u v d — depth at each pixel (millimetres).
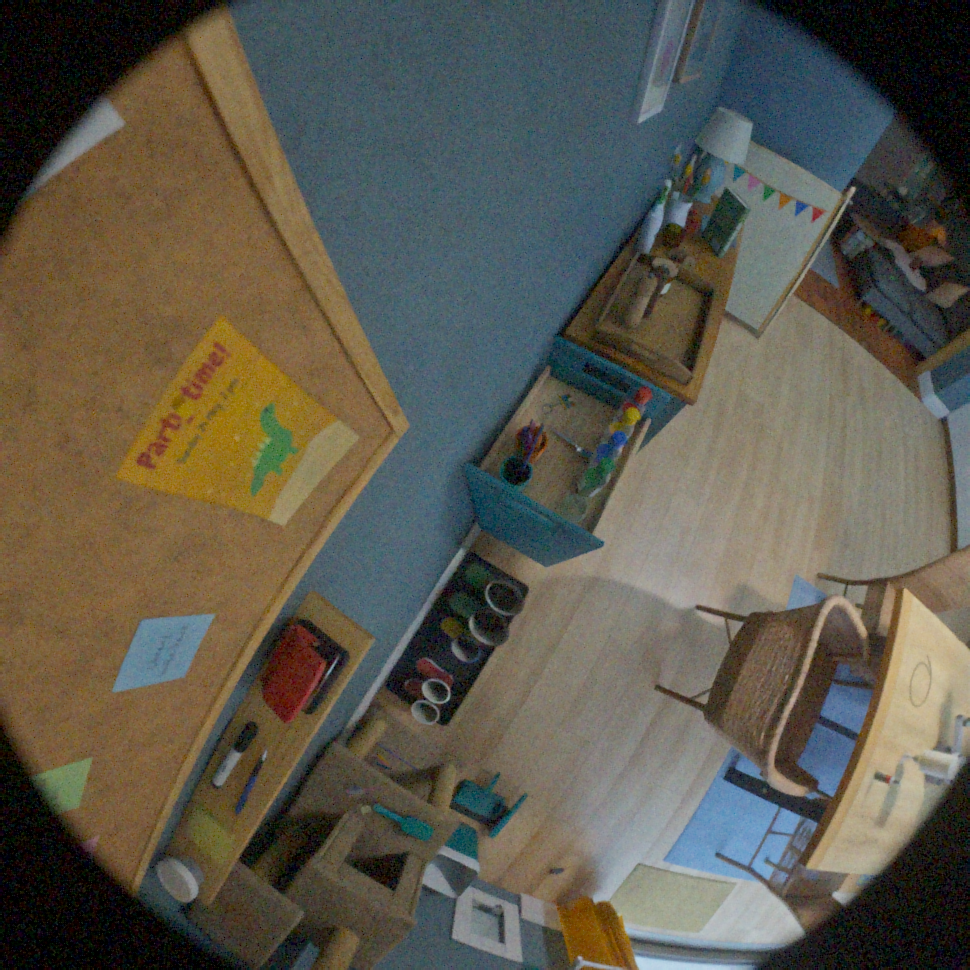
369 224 198
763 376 1821
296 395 216
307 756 793
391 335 295
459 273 333
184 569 186
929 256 1833
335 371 241
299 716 343
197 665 229
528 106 238
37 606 87
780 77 933
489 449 911
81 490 102
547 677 1303
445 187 235
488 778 1160
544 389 927
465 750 1201
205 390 150
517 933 716
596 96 314
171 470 150
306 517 301
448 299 345
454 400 515
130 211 71
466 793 1132
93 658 125
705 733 1196
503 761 1186
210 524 195
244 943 283
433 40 123
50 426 79
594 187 519
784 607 1370
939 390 1667
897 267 2011
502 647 1344
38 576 86
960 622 1223
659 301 921
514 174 300
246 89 72
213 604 226
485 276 385
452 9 111
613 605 1398
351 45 96
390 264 241
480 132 219
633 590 1418
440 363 411
